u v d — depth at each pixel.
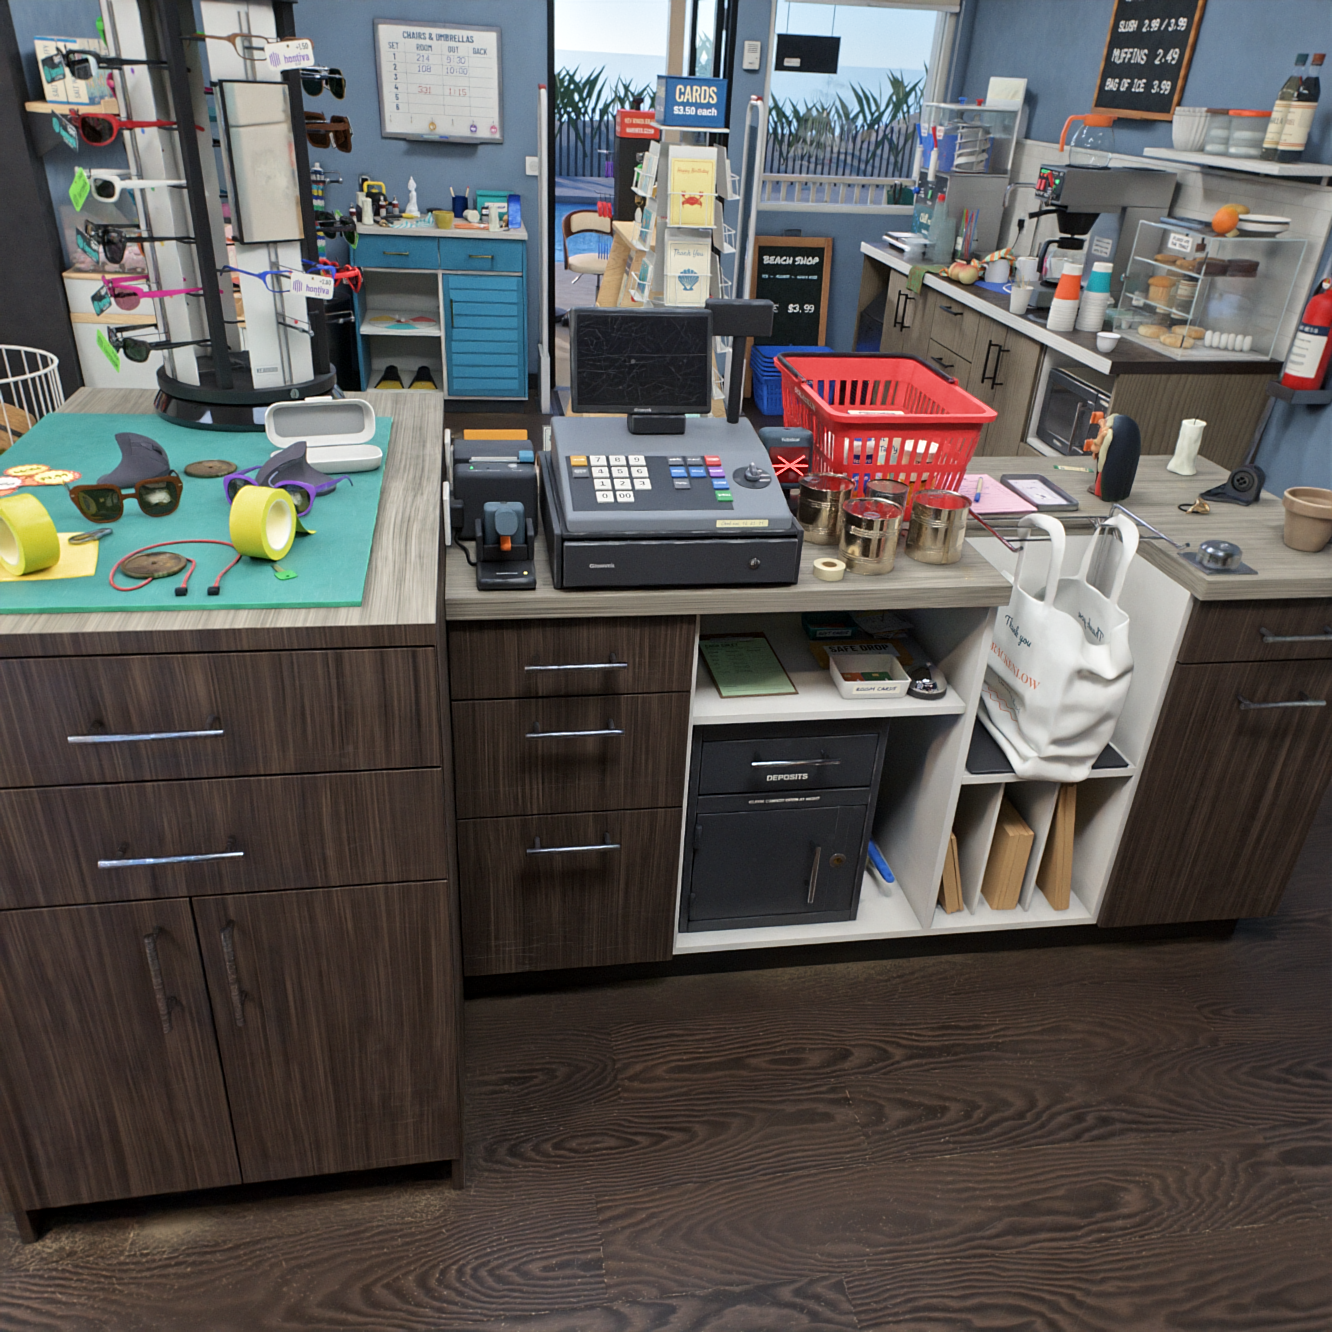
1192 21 4.112
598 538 1.852
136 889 1.467
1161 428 3.741
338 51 5.452
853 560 1.926
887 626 2.311
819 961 2.387
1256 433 3.685
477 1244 1.801
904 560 1.997
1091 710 2.082
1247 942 2.534
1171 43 4.231
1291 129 3.455
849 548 1.923
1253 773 2.245
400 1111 1.742
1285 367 3.587
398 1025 1.656
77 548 1.467
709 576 1.823
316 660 1.352
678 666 1.909
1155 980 2.410
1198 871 2.354
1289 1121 2.105
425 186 5.789
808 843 2.222
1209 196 4.039
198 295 1.843
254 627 1.319
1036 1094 2.123
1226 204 3.952
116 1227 1.802
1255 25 3.821
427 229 5.374
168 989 1.554
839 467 2.080
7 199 3.419
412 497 1.724
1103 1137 2.047
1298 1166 2.020
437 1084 1.728
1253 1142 2.059
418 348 6.141
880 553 1.910
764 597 1.854
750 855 2.212
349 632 1.341
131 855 1.441
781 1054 2.172
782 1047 2.187
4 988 1.508
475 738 1.912
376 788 1.453
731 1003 2.281
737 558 1.816
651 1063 2.136
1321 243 3.529
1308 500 2.157
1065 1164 1.992
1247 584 2.002
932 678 2.084
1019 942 2.458
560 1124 2.005
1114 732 2.286
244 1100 1.677
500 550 1.837
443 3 5.428
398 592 1.423
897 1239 1.847
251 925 1.525
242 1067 1.645
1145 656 2.173
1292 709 2.180
